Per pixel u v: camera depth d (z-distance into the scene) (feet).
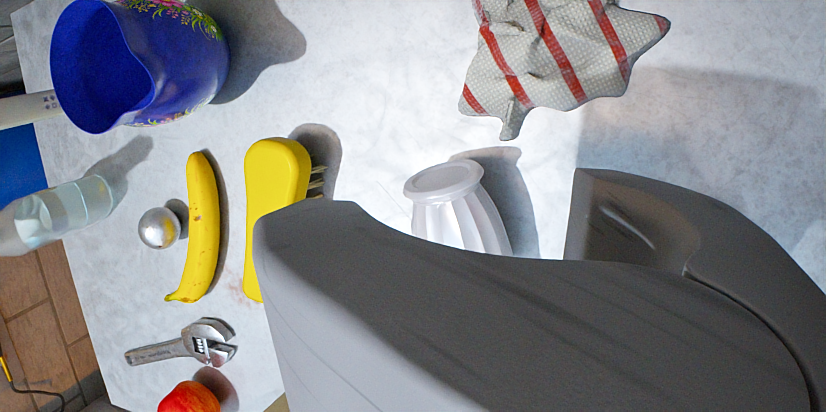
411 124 1.030
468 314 0.204
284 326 0.288
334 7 0.955
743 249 0.208
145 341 2.030
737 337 0.165
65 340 5.690
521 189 0.980
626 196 0.304
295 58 1.074
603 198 0.332
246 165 1.140
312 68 1.069
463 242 0.904
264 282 0.295
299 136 1.192
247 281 1.341
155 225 1.474
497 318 0.199
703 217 0.239
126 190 1.623
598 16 0.642
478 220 0.887
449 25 0.861
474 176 0.846
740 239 0.216
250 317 1.636
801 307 0.169
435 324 0.203
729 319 0.173
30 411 5.500
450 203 0.877
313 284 0.244
